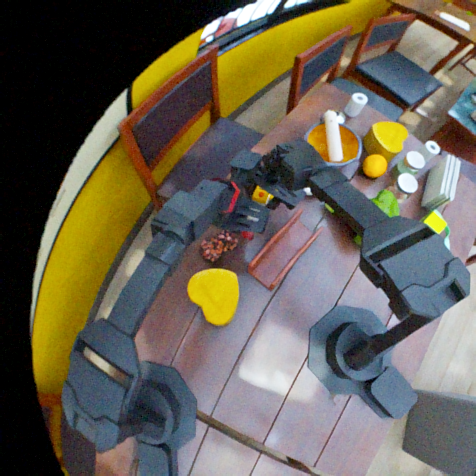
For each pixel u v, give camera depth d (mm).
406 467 1652
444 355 1778
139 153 593
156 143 650
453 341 1808
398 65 1350
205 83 647
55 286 545
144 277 282
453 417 1315
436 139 1617
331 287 753
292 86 895
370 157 751
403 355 819
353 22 1308
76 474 555
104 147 454
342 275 765
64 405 166
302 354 718
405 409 752
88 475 605
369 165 751
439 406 1425
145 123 515
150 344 574
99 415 198
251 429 659
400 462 1639
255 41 770
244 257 673
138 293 272
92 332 219
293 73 821
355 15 1187
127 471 507
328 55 905
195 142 875
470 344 1858
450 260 365
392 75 1325
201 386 620
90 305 940
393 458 1624
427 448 1428
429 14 1047
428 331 852
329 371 731
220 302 582
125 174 736
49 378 590
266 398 679
